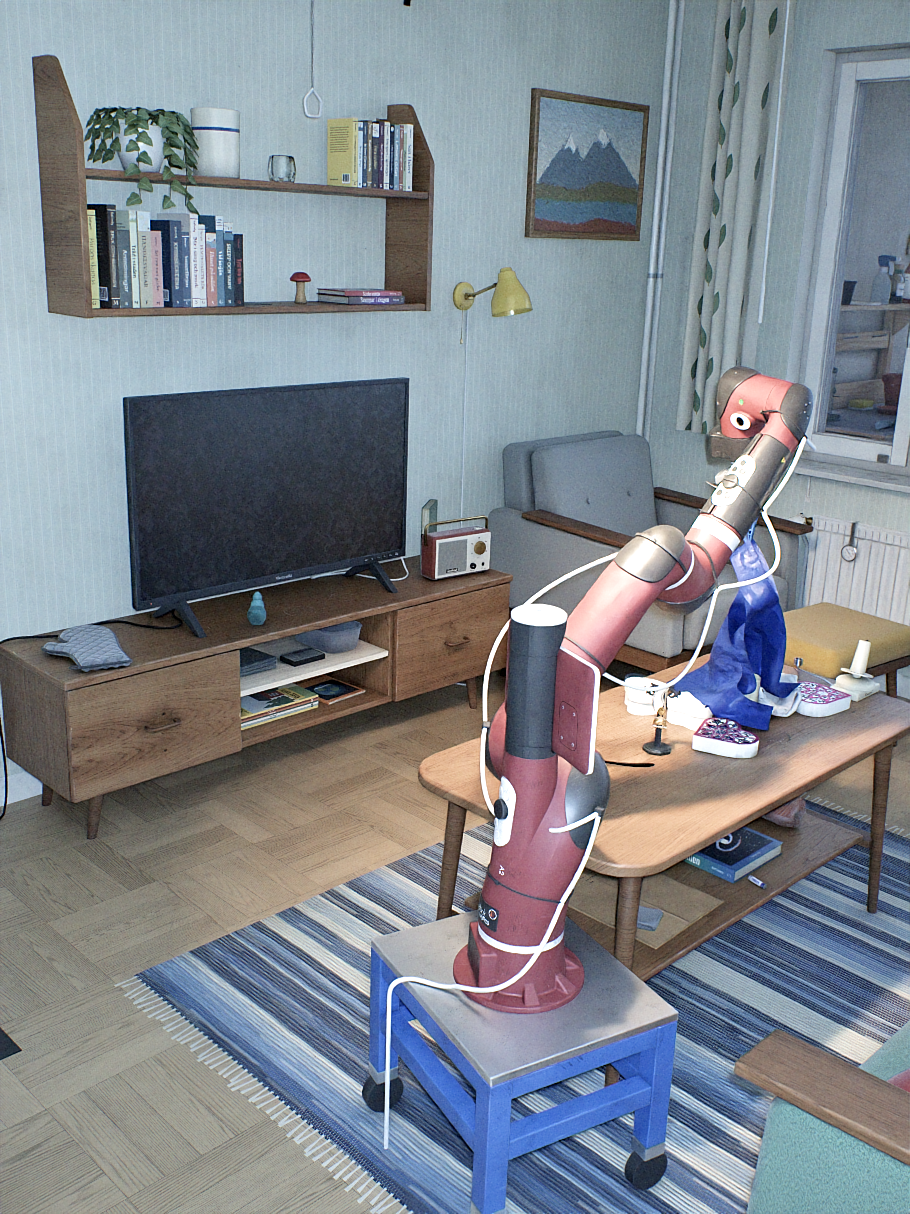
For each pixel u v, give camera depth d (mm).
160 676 2942
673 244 4478
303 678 3304
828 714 2586
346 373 3616
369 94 3438
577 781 1813
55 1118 2051
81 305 2797
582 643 1991
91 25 2834
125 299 2872
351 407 3401
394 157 3364
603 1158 2002
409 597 3507
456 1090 1842
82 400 3038
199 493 3111
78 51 2826
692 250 4129
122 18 2882
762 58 3849
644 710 2551
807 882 2900
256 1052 2229
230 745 3147
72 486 3074
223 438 3124
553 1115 1797
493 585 3730
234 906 2713
